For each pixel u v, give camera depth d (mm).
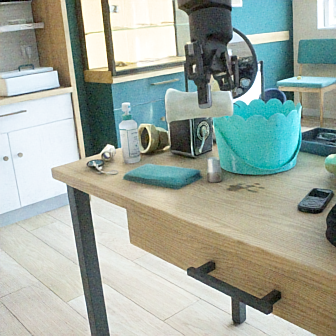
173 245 807
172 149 1115
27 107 2617
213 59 752
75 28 3154
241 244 661
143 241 881
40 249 2370
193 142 1064
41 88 2682
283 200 790
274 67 4656
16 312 1830
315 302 590
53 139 2761
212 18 749
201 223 731
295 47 4792
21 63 2936
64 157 2831
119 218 2677
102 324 1215
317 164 958
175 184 891
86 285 1176
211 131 1102
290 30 4729
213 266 728
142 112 3223
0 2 2736
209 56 755
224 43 794
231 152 928
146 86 3206
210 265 723
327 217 644
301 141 1049
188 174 923
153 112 3287
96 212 2795
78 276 2073
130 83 3113
